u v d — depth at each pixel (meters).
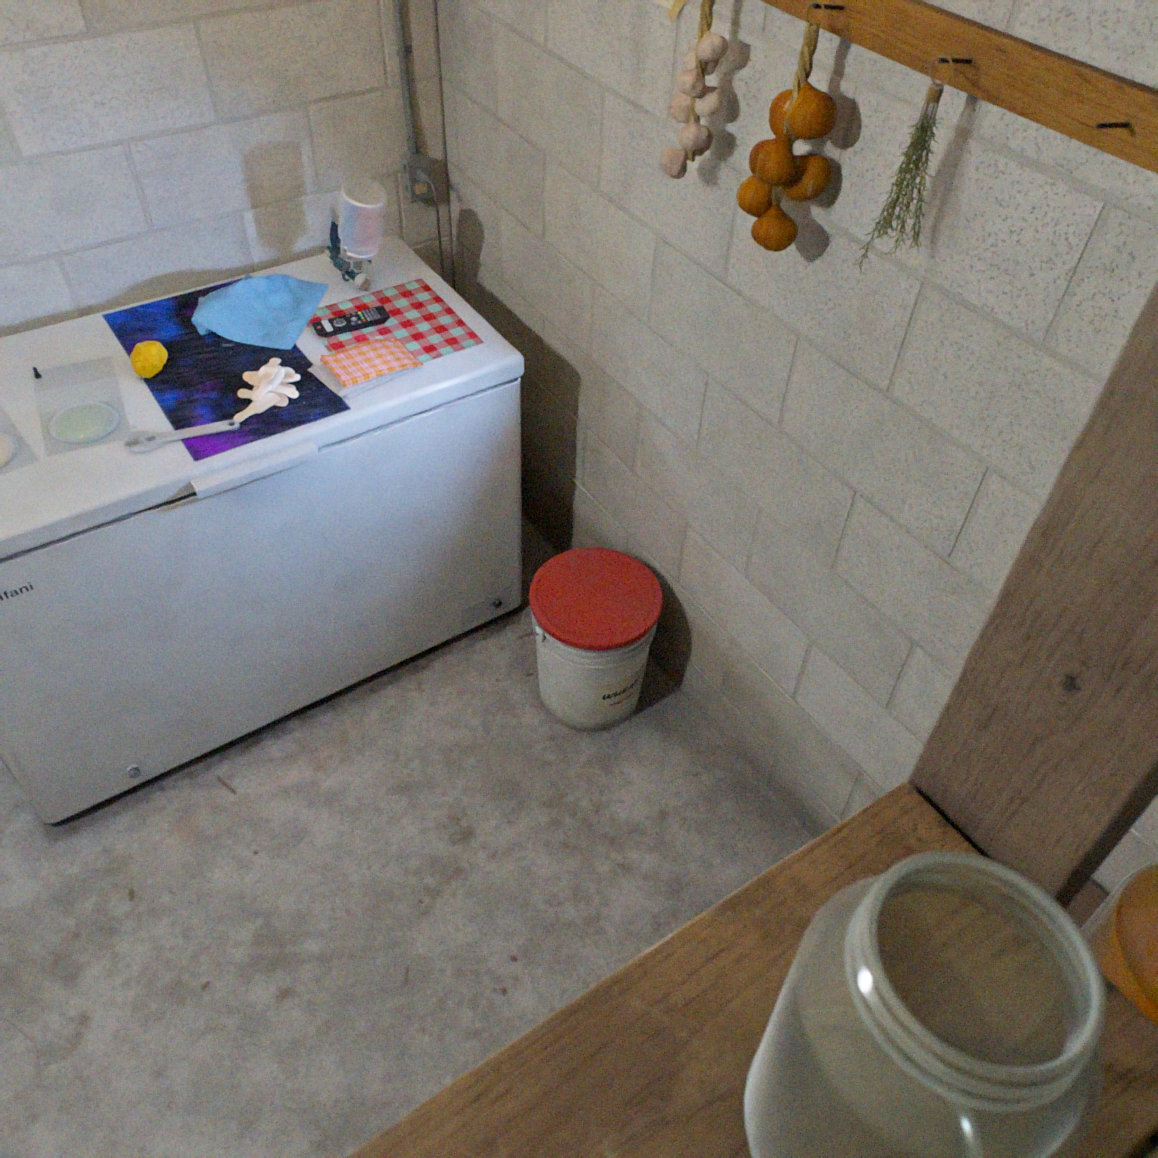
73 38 2.052
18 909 2.229
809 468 1.868
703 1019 0.470
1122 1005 0.481
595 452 2.555
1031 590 0.443
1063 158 1.260
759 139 1.669
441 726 2.565
